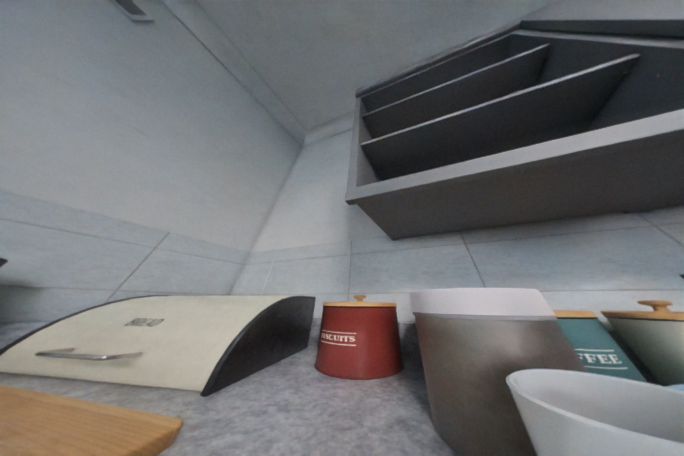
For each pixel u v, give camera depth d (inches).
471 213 15.79
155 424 5.52
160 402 7.60
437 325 6.97
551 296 14.02
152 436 5.03
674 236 13.61
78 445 4.69
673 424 3.60
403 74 25.91
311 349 16.55
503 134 17.03
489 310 6.28
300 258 26.88
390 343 11.62
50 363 10.32
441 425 5.76
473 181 11.69
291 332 14.81
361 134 20.72
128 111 23.41
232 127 37.34
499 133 16.93
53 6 20.27
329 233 28.46
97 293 17.29
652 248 13.65
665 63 10.74
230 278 28.27
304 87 45.97
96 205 18.94
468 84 20.27
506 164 9.16
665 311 9.32
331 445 5.38
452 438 5.33
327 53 39.68
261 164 41.60
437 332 6.86
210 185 29.98
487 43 22.45
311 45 38.47
